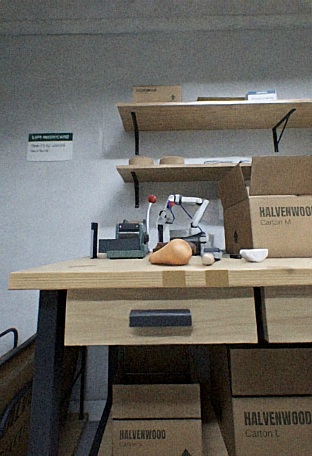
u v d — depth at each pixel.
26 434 0.637
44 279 0.389
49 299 0.428
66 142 1.235
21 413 0.594
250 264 0.458
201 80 1.300
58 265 0.502
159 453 0.606
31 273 0.391
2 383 0.514
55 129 1.255
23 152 1.233
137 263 0.518
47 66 1.326
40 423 0.392
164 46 1.342
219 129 1.238
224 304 0.407
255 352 0.620
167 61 1.324
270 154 1.217
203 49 1.336
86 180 1.202
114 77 1.309
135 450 0.608
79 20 1.321
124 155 1.224
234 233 0.737
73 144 1.239
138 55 1.333
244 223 0.648
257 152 1.220
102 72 1.316
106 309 0.407
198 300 0.408
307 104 1.020
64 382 0.895
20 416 0.591
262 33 1.351
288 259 0.554
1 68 1.327
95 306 0.408
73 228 1.158
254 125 1.201
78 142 1.240
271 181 0.606
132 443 0.611
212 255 0.453
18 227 1.162
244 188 0.632
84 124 1.259
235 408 0.605
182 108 1.035
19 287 0.387
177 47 1.340
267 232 0.598
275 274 0.386
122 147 1.233
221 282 0.384
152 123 1.163
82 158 1.224
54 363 0.411
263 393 0.611
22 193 1.193
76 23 1.336
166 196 1.182
